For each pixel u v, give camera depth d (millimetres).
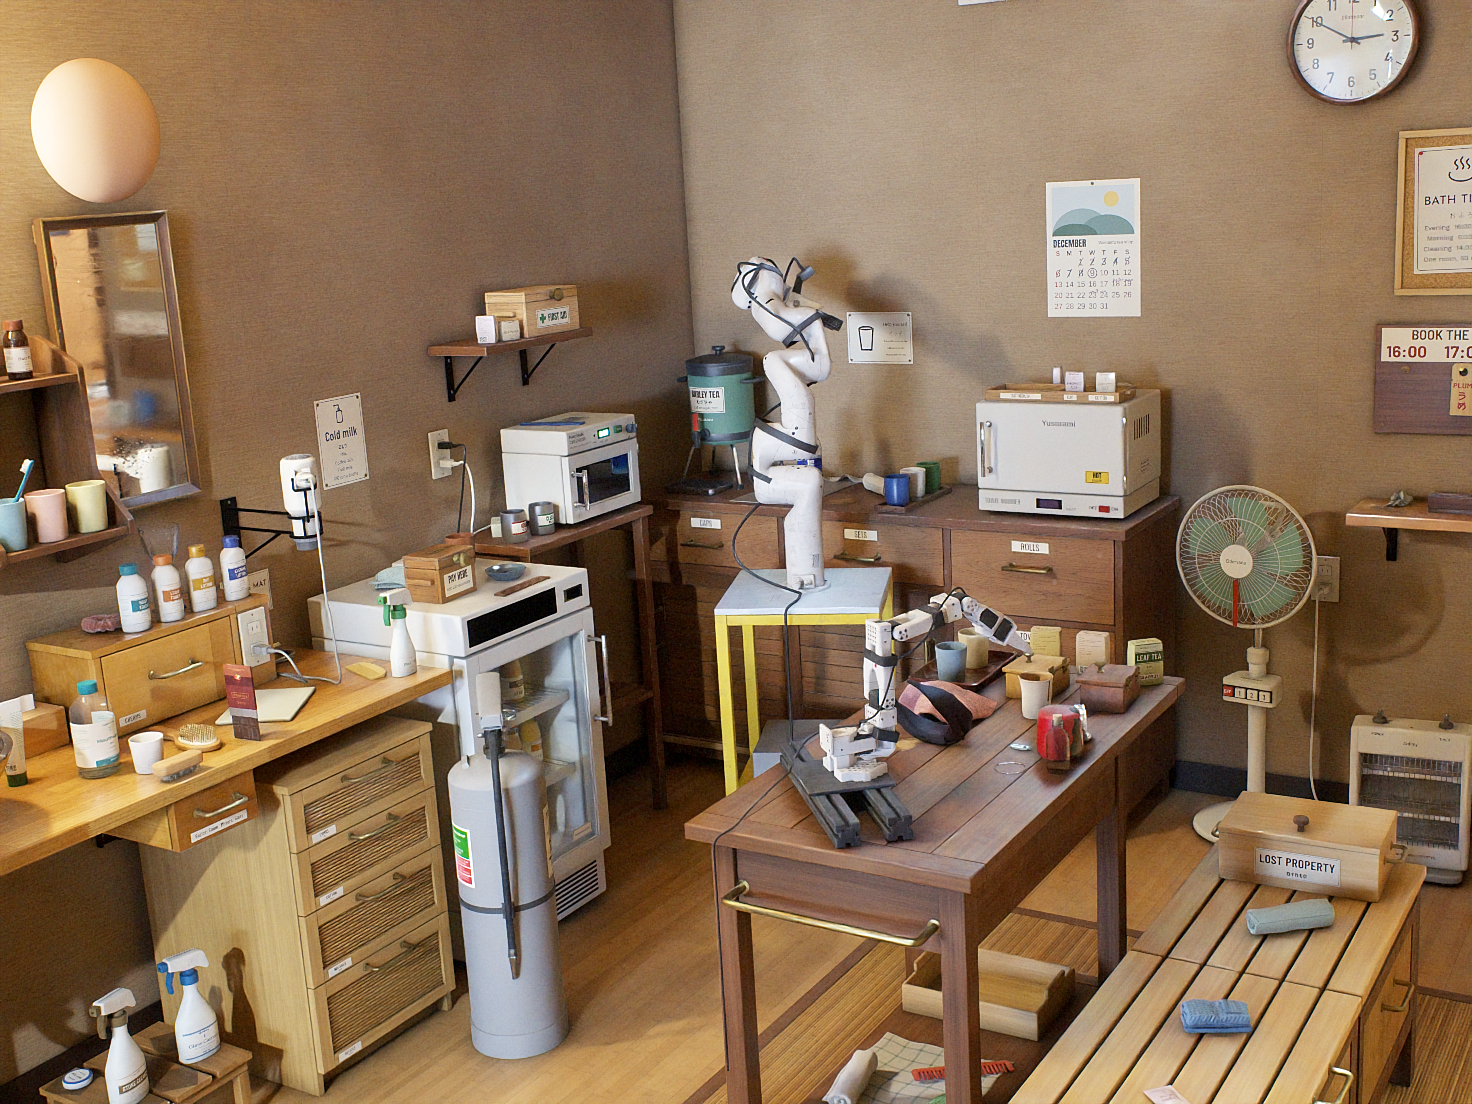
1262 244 4218
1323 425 4236
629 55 4805
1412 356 4071
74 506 3108
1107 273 4446
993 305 4639
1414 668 4248
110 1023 3022
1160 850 4261
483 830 3327
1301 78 4043
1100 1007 2650
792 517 4147
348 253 3922
